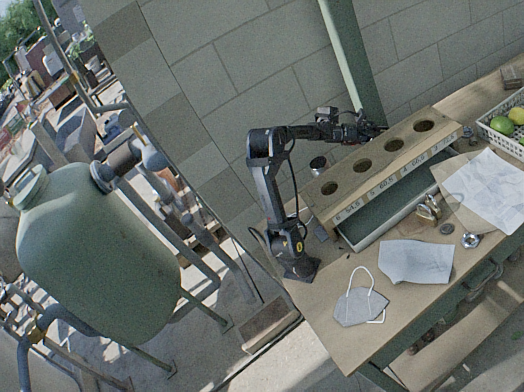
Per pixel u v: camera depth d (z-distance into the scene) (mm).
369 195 1036
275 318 1638
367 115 1325
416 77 1591
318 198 1009
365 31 1295
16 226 1587
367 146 1149
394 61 1463
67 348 1232
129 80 739
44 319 843
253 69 1043
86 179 946
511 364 1602
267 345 1607
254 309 1764
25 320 1377
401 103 1600
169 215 1769
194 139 979
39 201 749
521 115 1343
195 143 987
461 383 1545
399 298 945
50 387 843
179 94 883
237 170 1149
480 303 1590
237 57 983
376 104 1333
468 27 1669
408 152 1123
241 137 1112
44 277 717
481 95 1530
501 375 1568
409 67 1536
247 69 1027
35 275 688
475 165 1241
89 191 935
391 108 1571
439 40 1583
